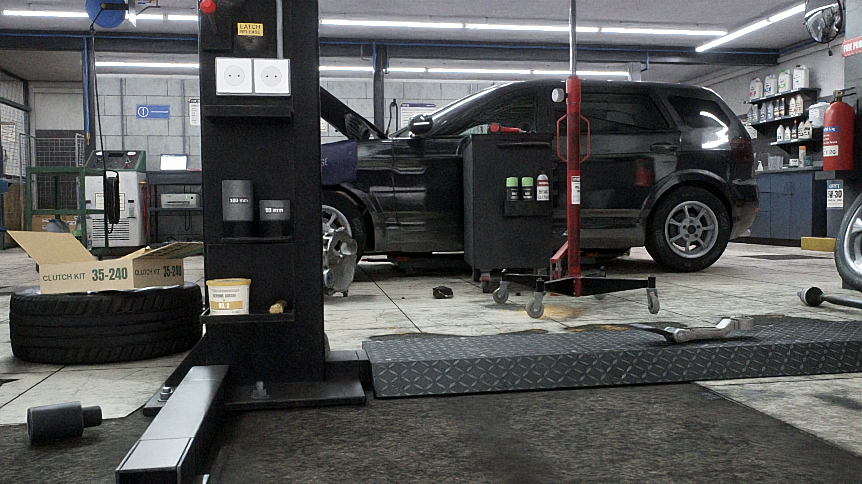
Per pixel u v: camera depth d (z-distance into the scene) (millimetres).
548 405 1865
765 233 9094
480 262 4299
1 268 6765
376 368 2046
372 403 1905
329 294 4119
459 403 1895
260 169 1964
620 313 3432
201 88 1933
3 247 10390
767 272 5433
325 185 4977
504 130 4351
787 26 8566
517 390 2000
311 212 2020
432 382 2005
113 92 8481
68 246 2710
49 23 8030
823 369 2166
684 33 8377
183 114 8593
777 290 4280
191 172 8089
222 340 1995
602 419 1736
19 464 1473
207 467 1443
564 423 1708
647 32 8306
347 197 5352
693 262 5472
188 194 8191
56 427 1585
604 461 1449
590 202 5301
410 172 5084
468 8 7631
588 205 5301
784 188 8653
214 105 1785
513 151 4278
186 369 2016
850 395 1911
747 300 3846
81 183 6174
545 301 3906
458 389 1985
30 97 11435
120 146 8516
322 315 2039
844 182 4303
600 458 1467
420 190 5089
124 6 6792
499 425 1698
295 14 1993
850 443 1528
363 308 3715
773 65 9863
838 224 7763
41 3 7263
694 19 8193
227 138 1947
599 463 1439
